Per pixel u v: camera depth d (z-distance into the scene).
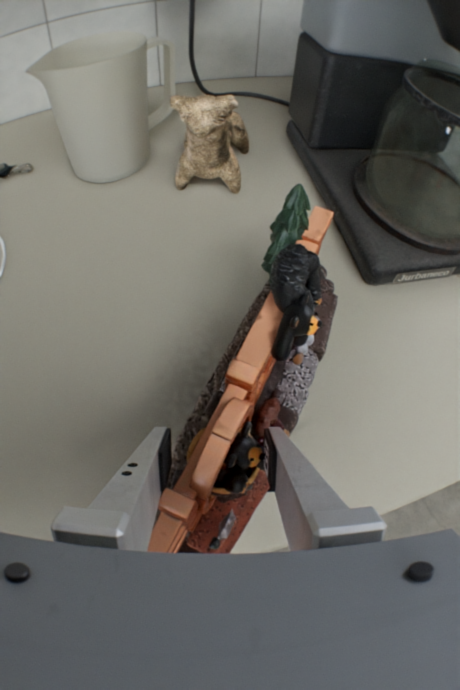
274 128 0.463
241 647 0.054
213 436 0.173
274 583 0.073
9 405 0.281
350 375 0.305
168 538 0.160
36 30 0.370
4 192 0.399
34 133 0.460
